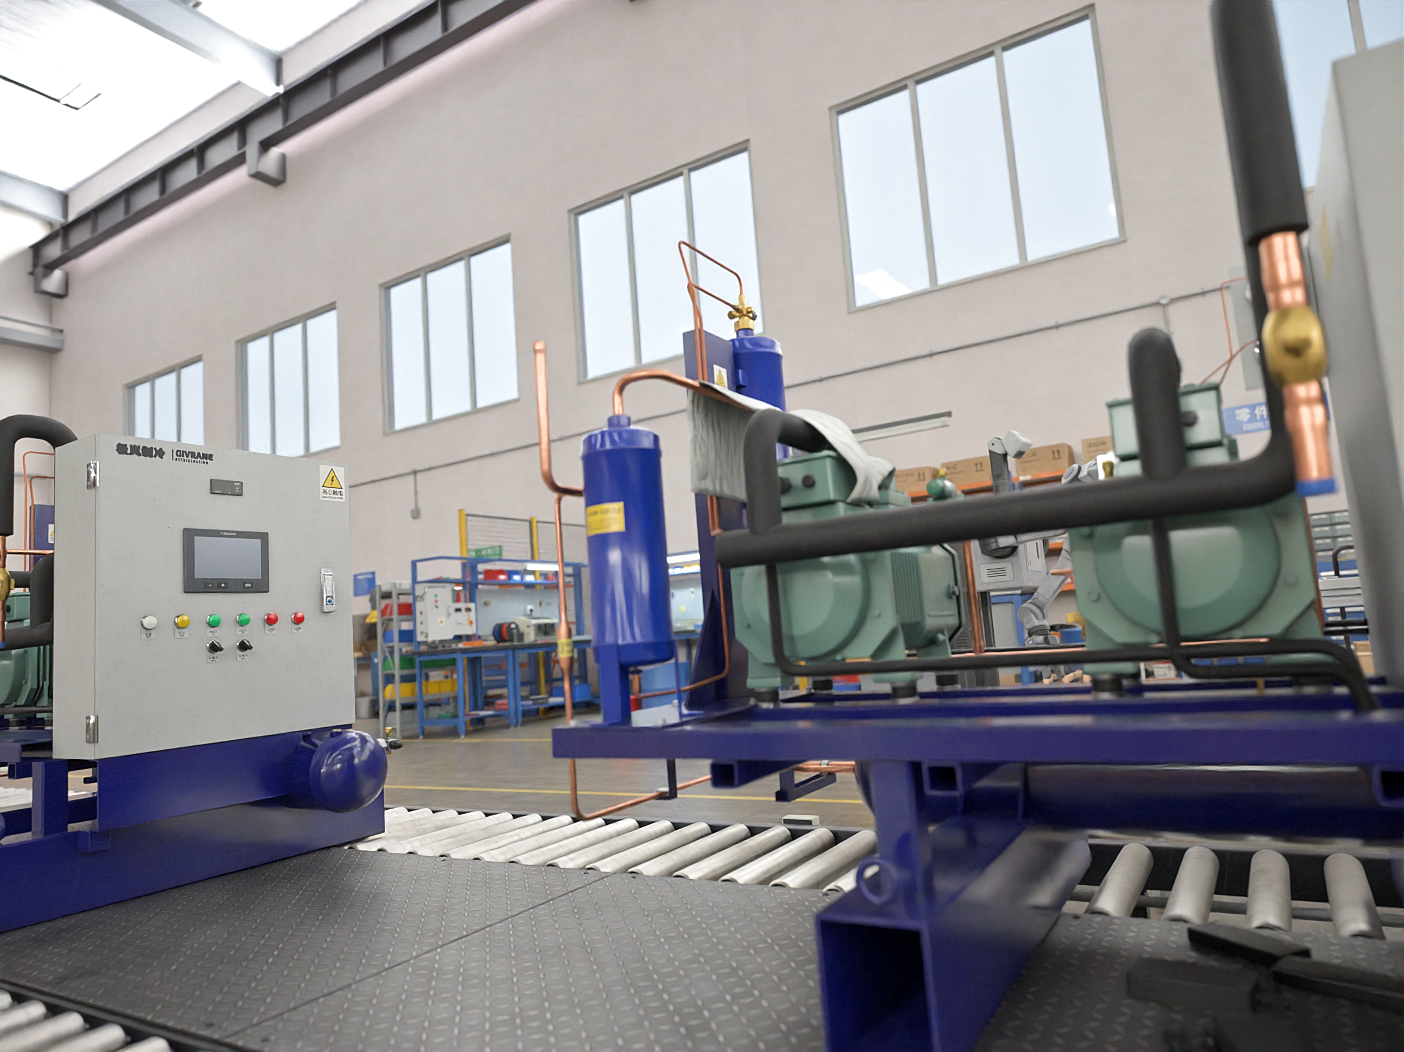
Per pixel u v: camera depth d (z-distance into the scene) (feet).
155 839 6.618
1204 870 5.296
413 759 22.086
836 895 5.297
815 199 32.635
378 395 44.522
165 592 6.601
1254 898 4.733
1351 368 3.617
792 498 4.504
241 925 5.590
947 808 4.879
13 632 7.197
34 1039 4.120
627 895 5.621
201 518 6.886
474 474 40.732
